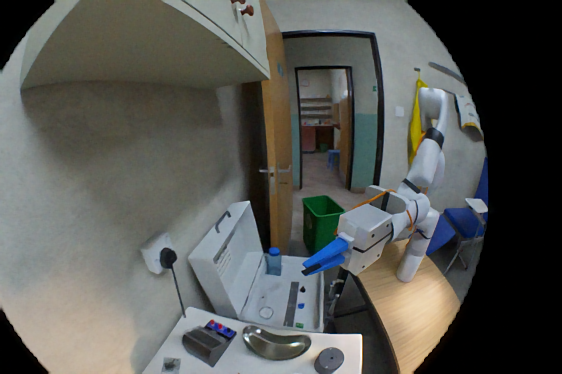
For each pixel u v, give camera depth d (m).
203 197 0.765
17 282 0.160
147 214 0.484
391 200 0.267
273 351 0.426
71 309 0.256
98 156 0.343
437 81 0.856
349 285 1.306
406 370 0.203
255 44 0.439
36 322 0.168
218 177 0.890
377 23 0.914
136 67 0.307
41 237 0.226
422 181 0.321
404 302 0.466
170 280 0.568
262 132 1.688
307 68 2.493
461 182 1.025
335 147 5.326
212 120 0.812
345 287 1.299
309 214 1.676
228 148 0.991
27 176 0.204
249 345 0.451
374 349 0.734
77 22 0.100
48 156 0.240
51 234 0.246
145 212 0.477
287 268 0.941
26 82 0.150
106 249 0.361
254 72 0.512
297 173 3.143
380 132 1.319
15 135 0.172
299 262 0.944
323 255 0.251
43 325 0.181
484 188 0.628
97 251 0.339
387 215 0.258
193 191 0.695
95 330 0.296
